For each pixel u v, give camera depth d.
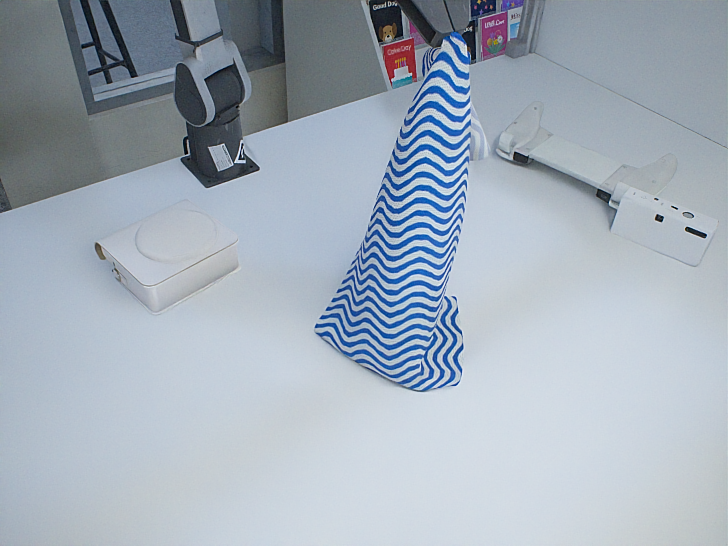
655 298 0.842
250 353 0.752
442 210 0.650
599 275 0.870
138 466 0.643
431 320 0.697
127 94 2.381
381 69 2.108
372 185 1.003
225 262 0.829
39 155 2.264
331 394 0.714
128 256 0.793
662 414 0.709
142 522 0.602
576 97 1.234
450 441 0.676
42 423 0.675
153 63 3.324
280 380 0.725
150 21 3.703
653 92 1.190
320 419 0.690
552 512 0.622
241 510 0.613
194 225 0.825
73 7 3.812
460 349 0.766
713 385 0.741
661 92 1.177
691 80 1.125
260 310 0.802
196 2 0.850
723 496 0.640
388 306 0.686
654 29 1.144
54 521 0.599
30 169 2.272
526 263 0.883
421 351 0.702
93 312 0.791
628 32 1.185
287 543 0.592
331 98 2.416
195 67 0.878
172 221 0.829
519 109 1.193
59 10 2.048
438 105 0.604
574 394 0.725
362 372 0.738
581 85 1.270
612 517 0.621
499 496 0.632
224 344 0.761
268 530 0.600
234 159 0.985
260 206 0.955
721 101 1.097
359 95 2.263
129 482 0.630
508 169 1.048
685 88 1.139
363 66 2.181
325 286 0.837
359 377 0.732
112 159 2.455
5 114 2.124
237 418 0.687
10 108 2.123
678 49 1.123
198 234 0.812
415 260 0.663
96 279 0.832
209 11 0.872
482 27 2.342
